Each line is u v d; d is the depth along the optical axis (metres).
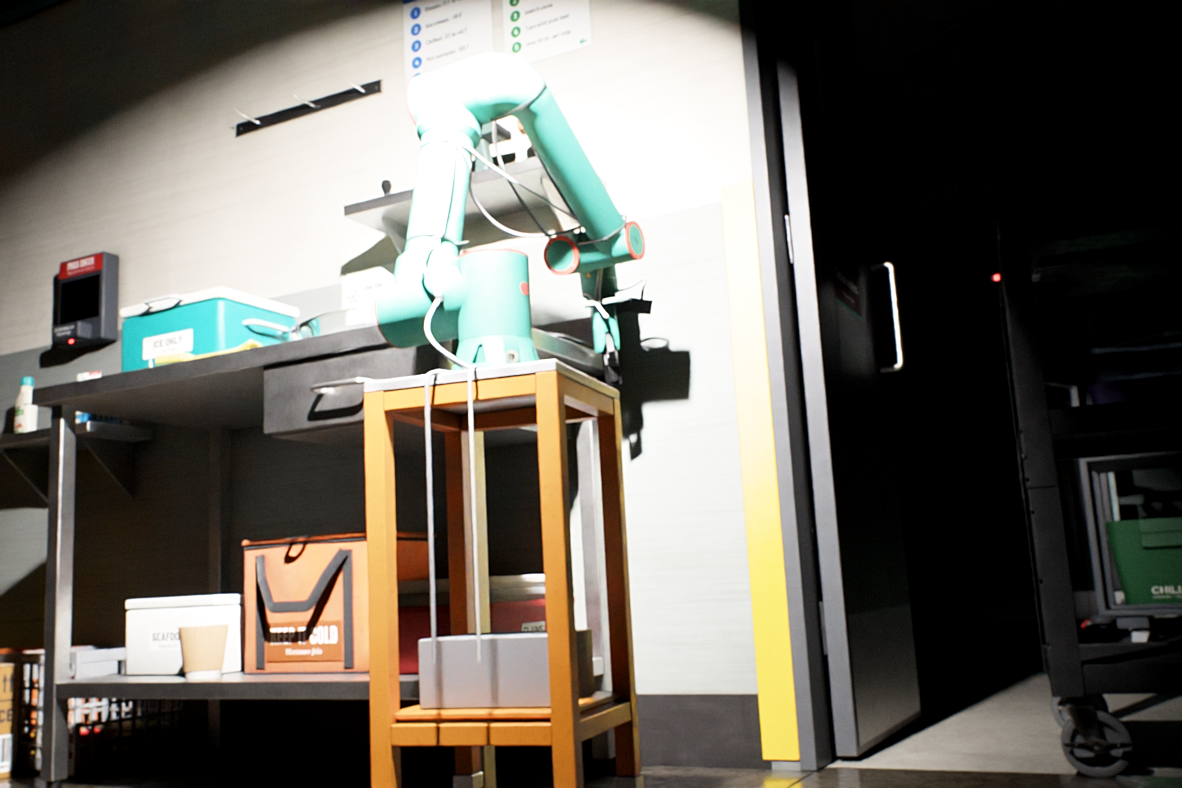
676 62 2.537
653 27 2.577
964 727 2.683
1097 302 5.801
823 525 2.353
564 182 2.028
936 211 6.838
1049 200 6.541
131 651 2.514
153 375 2.348
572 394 1.616
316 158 3.019
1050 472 2.060
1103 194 6.406
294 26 3.121
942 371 5.886
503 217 2.707
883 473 2.790
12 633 3.357
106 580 3.196
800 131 2.488
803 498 2.331
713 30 2.503
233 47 3.226
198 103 3.266
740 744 2.267
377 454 1.632
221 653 2.319
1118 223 2.080
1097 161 6.444
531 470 2.581
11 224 3.609
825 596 2.332
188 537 3.066
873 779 2.069
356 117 2.970
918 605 5.833
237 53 3.215
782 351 2.327
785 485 2.285
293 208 3.036
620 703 1.703
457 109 1.921
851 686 2.286
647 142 2.546
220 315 2.571
